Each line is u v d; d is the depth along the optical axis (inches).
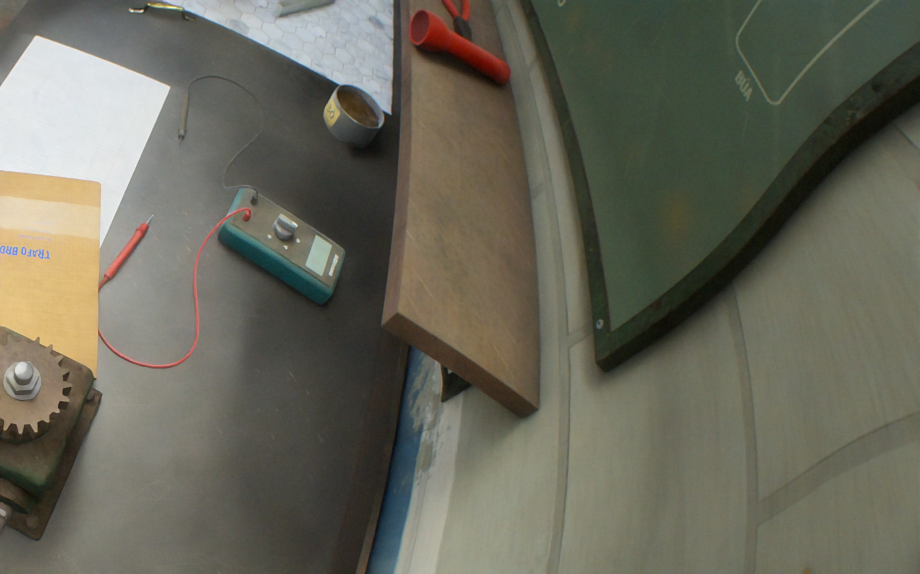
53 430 20.75
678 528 7.12
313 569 24.09
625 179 10.95
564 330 14.20
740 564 4.25
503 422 16.54
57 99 31.96
